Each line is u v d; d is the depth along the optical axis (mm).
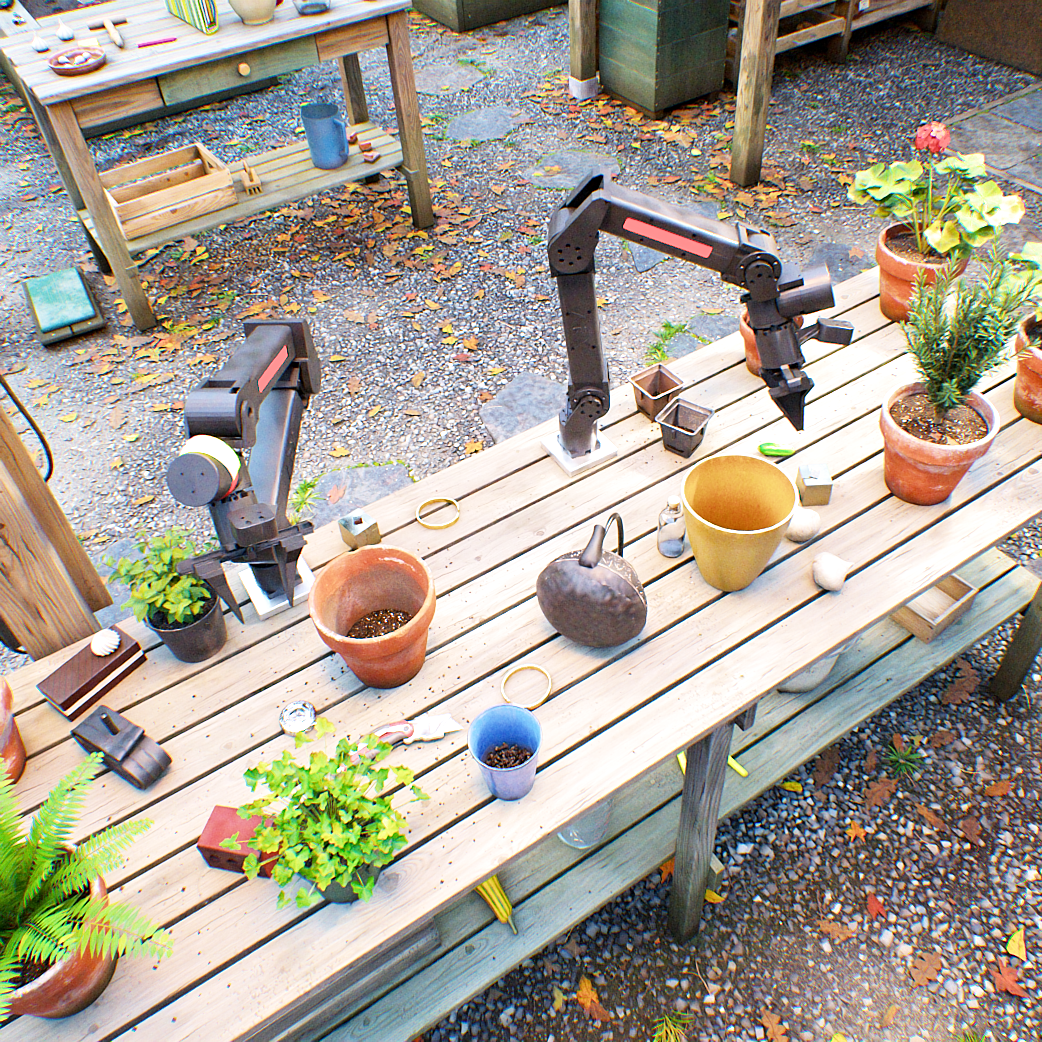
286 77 4861
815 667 1705
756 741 1728
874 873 1845
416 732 1179
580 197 1282
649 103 4213
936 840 1885
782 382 1328
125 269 3138
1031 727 2046
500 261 3497
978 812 1919
